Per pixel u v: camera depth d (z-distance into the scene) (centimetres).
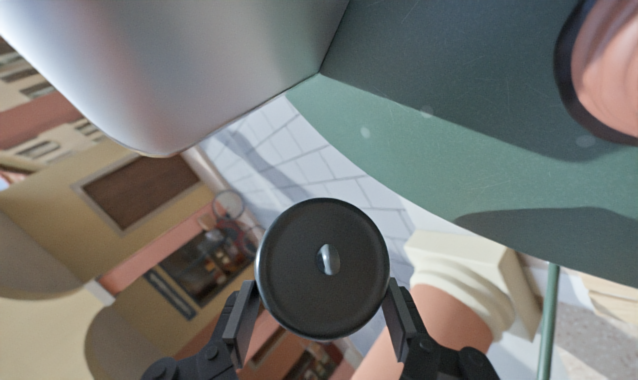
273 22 11.7
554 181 13.2
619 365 104.7
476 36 11.8
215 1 8.7
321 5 13.3
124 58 8.1
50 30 6.7
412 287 125.8
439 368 10.1
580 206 13.1
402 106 17.1
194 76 10.9
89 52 7.5
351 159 25.2
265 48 12.9
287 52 14.7
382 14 14.3
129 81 9.0
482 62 12.3
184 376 9.7
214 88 12.6
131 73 8.7
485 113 13.6
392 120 18.5
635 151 10.4
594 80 6.7
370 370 97.8
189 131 14.2
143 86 9.5
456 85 13.8
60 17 6.4
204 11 8.7
